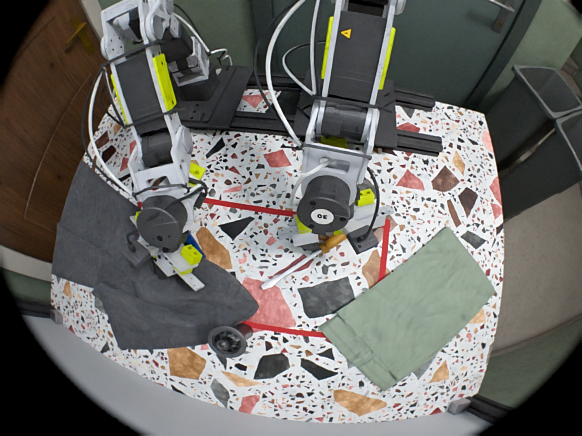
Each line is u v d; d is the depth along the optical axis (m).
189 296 0.434
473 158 0.616
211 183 0.580
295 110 0.667
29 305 0.279
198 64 0.500
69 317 0.396
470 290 0.464
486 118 1.009
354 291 0.484
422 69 1.093
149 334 0.417
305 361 0.418
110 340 0.394
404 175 0.592
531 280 1.149
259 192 0.572
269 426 0.302
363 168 0.324
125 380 0.301
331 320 0.453
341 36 0.264
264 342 0.436
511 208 0.986
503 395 0.391
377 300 0.463
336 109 0.323
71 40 0.495
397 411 0.346
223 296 0.441
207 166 0.598
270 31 0.982
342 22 0.253
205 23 0.966
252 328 0.448
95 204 0.545
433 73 1.100
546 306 1.044
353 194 0.354
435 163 0.607
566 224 1.297
